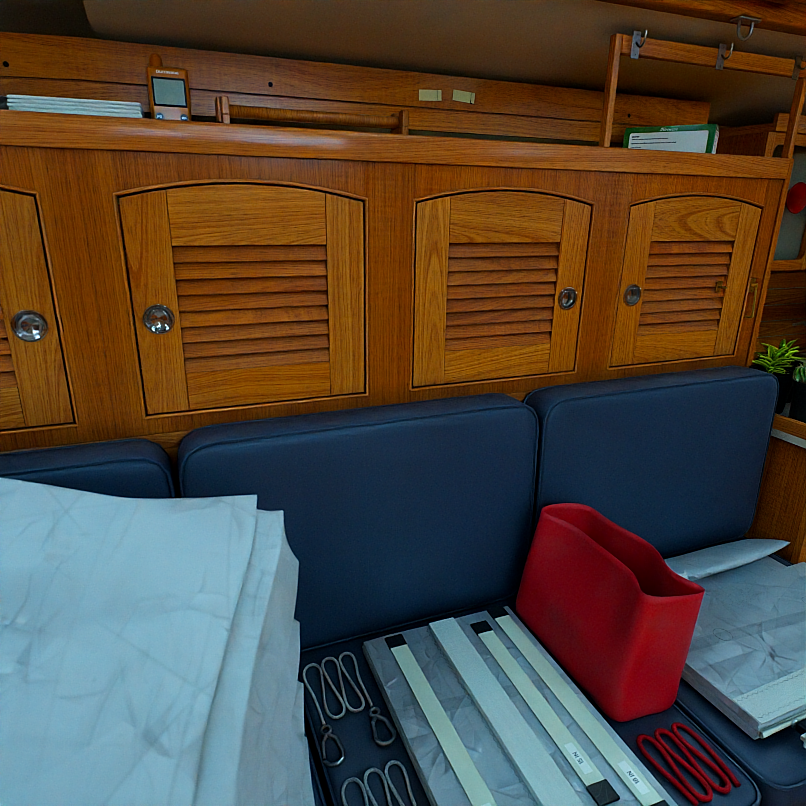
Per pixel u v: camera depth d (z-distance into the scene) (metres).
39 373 0.873
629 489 1.269
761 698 0.945
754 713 0.917
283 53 1.092
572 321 1.207
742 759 0.894
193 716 0.493
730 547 1.360
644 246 1.218
